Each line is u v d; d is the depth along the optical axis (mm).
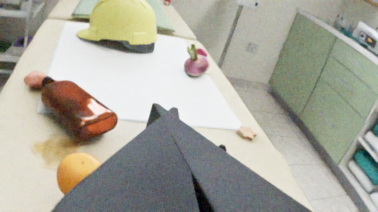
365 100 1711
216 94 870
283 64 2643
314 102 2212
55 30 961
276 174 626
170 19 1474
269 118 2433
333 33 2026
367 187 1642
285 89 2584
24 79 592
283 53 2654
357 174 1753
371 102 1657
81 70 763
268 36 2581
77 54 839
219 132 705
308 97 2284
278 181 606
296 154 2072
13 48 1723
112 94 707
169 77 877
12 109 541
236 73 2726
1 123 495
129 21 893
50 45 847
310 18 2291
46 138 510
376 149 1618
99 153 526
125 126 620
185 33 1327
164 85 824
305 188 1751
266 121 2372
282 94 2620
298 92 2410
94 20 915
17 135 487
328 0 2487
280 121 2448
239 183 50
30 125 523
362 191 1669
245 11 2398
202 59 909
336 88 1992
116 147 555
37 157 463
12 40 1916
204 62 904
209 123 723
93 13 929
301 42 2413
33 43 830
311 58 2281
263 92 2874
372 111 1661
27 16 1551
